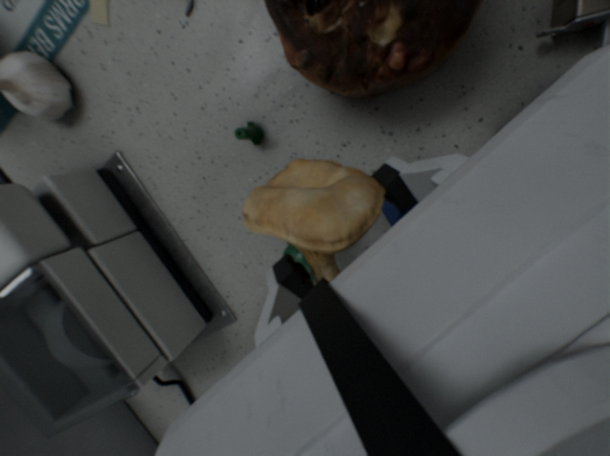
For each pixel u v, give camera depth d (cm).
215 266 32.7
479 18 21.3
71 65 30.1
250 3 24.5
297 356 8.8
